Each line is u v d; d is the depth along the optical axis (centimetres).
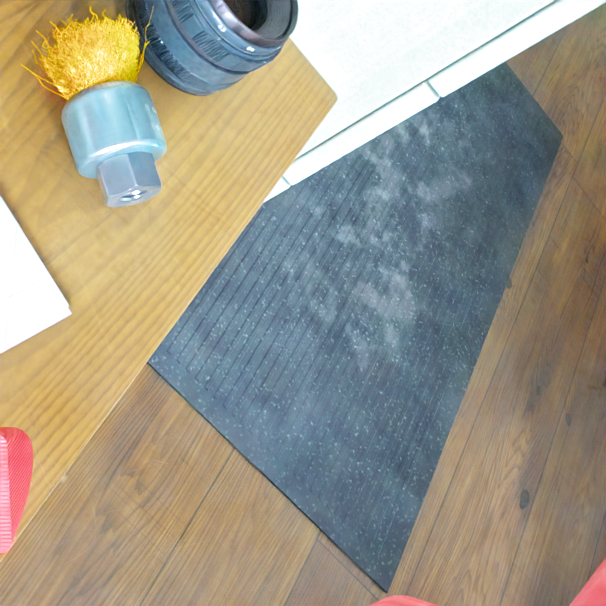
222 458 143.1
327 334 164.1
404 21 73.0
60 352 40.7
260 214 162.5
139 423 135.8
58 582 121.3
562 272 217.9
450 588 164.9
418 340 178.6
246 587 138.9
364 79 77.3
